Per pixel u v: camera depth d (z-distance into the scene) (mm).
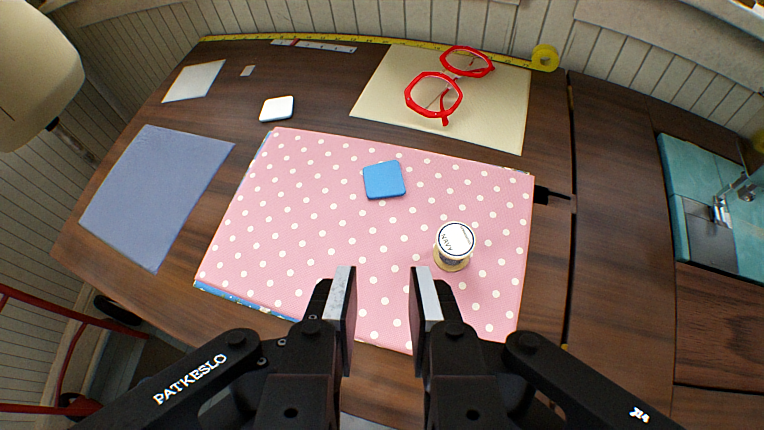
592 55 397
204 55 476
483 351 79
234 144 367
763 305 222
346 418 301
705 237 262
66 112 727
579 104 358
